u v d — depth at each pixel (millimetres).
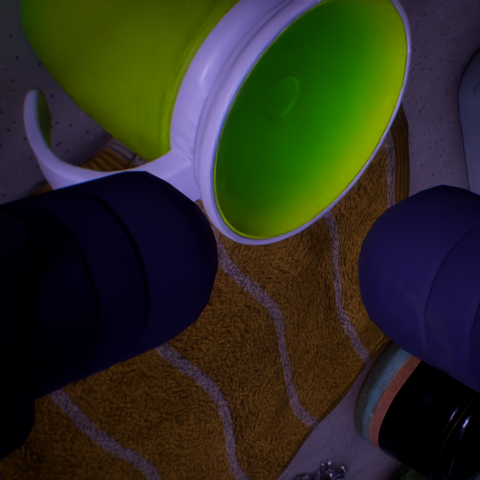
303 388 629
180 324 115
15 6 331
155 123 294
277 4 281
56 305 98
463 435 684
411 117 577
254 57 270
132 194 111
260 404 595
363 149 342
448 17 550
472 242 113
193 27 284
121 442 506
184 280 112
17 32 337
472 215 116
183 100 284
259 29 275
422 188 632
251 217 318
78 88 314
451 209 118
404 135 563
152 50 288
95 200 108
